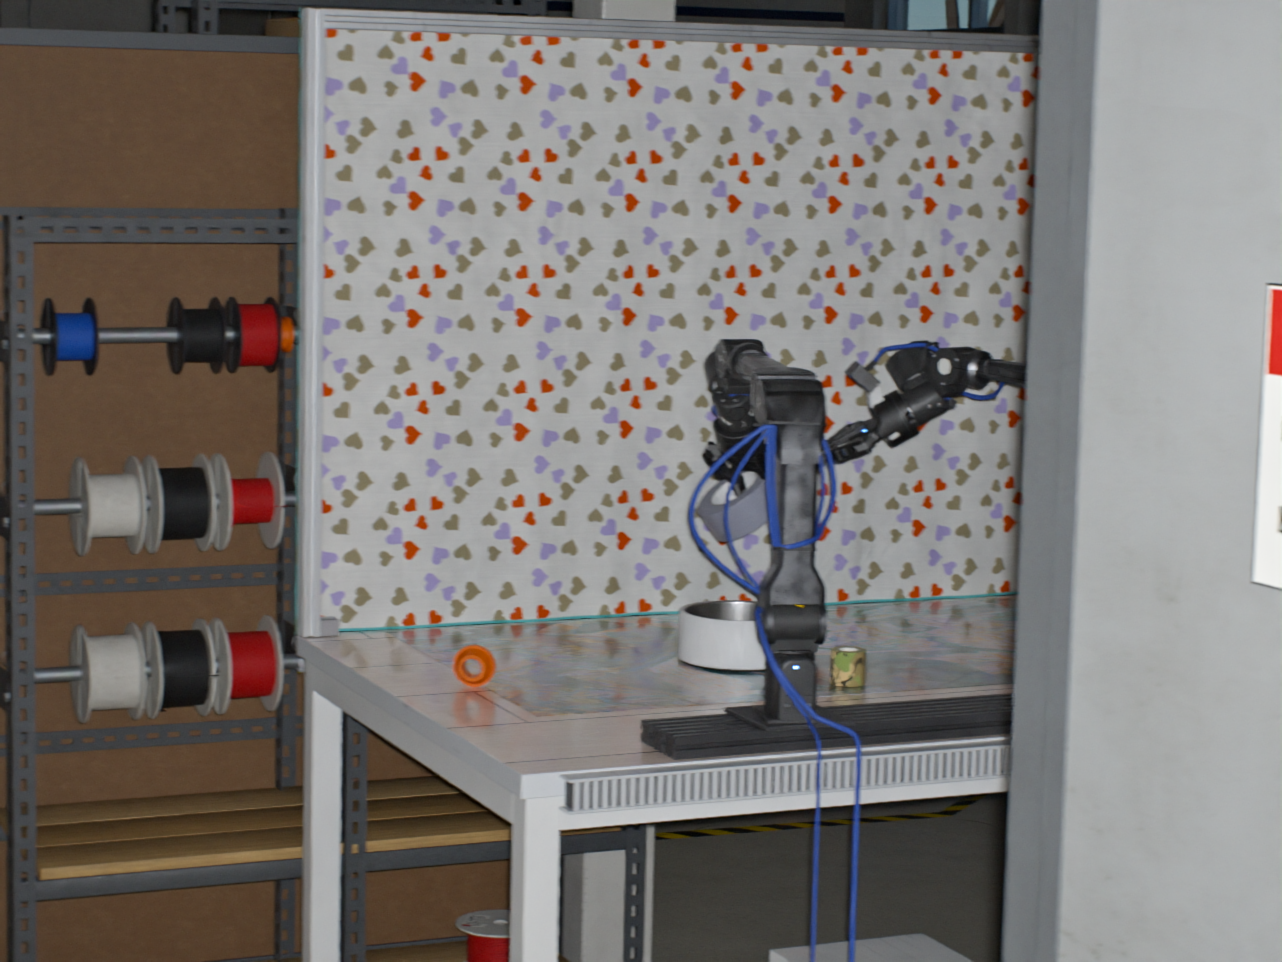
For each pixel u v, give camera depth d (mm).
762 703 3872
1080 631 1834
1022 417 4776
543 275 4384
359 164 4244
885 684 4018
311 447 4240
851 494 4658
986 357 4037
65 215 4745
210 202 4927
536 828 3452
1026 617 1993
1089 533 1821
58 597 4912
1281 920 1654
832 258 4583
